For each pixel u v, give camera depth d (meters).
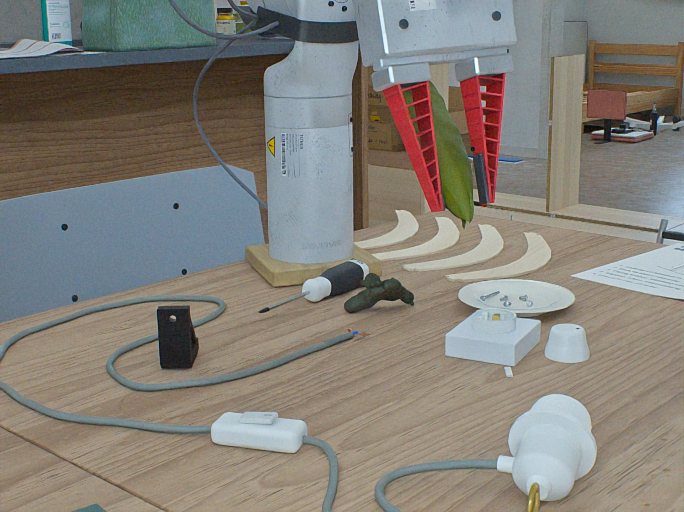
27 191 2.717
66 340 0.913
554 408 0.627
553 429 0.612
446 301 1.012
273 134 1.074
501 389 0.787
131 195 1.351
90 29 2.613
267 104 1.075
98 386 0.804
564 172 4.976
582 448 0.616
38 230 1.253
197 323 0.944
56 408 0.762
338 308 0.995
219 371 0.833
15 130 2.664
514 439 0.632
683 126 8.129
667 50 8.654
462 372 0.823
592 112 7.353
